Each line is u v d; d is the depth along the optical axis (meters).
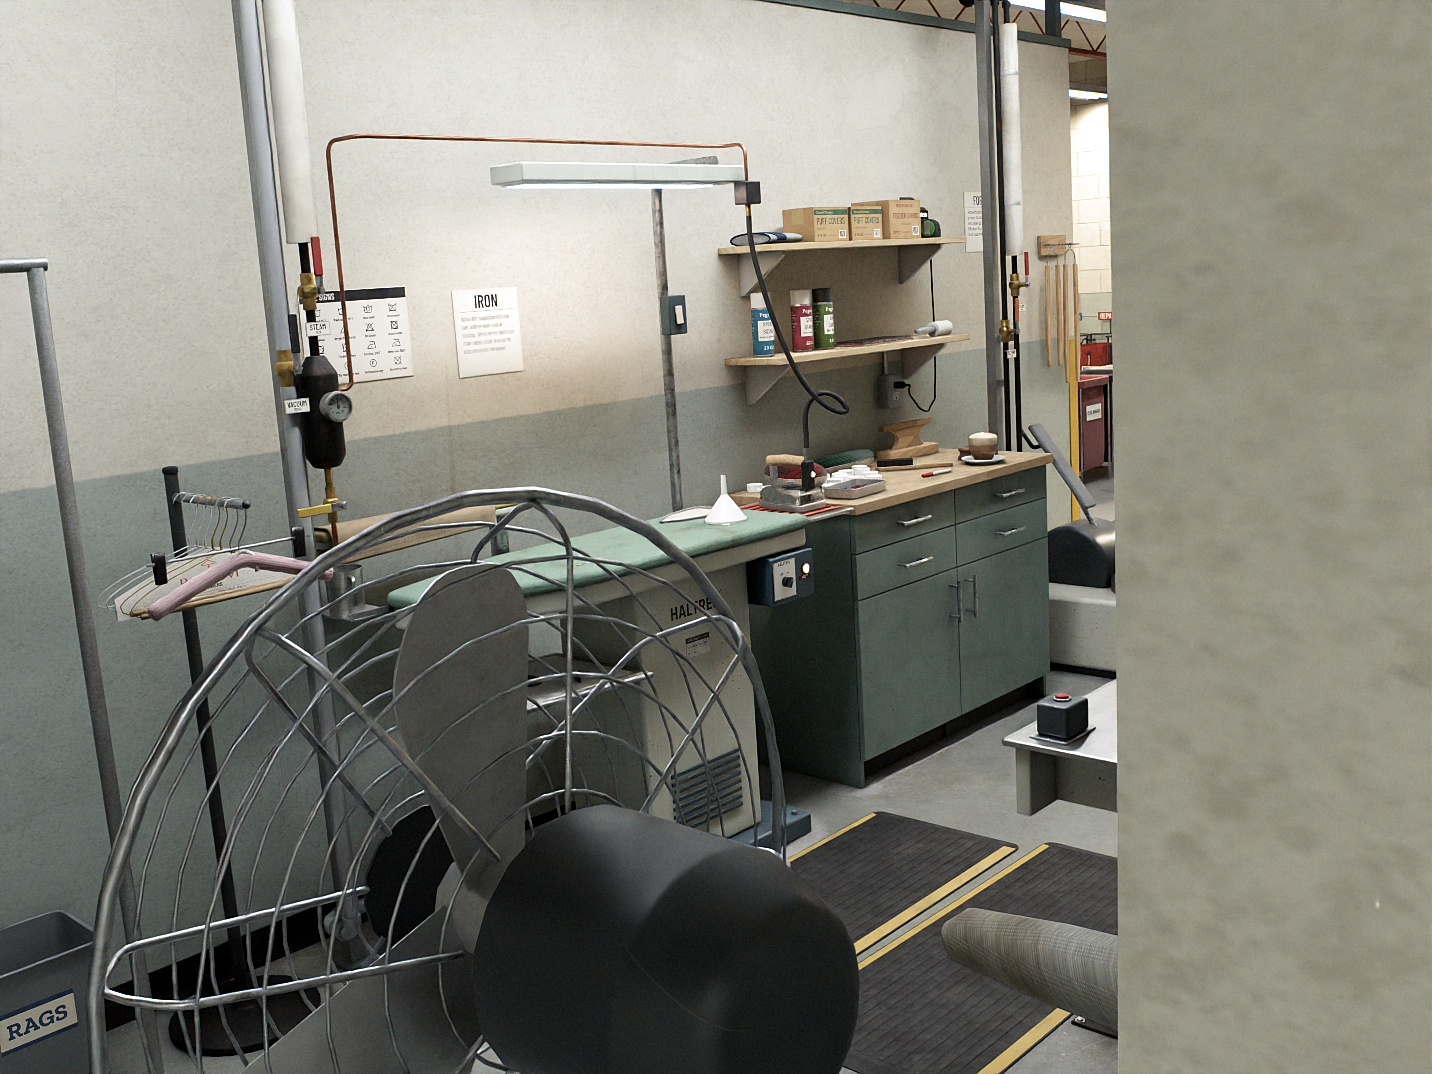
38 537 2.891
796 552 3.802
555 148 3.821
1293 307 0.179
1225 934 0.201
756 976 0.569
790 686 4.393
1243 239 0.182
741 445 4.469
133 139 2.970
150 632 3.087
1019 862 3.654
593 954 0.587
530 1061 0.618
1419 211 0.167
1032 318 5.702
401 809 3.618
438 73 3.525
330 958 0.605
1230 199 0.182
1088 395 9.524
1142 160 0.190
